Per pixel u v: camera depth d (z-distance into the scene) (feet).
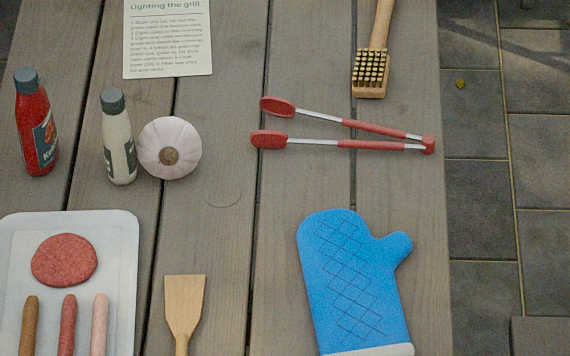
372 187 7.278
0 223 7.063
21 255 6.968
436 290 6.835
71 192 7.263
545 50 11.537
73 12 8.187
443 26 11.743
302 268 6.869
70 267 6.876
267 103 7.589
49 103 7.174
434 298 6.803
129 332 6.617
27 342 6.534
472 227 10.294
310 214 7.157
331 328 6.596
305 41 8.014
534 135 10.908
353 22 11.779
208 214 7.161
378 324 6.610
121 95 6.935
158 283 6.869
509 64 11.428
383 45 7.872
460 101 11.155
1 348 6.599
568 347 7.804
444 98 11.178
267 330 6.679
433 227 7.099
